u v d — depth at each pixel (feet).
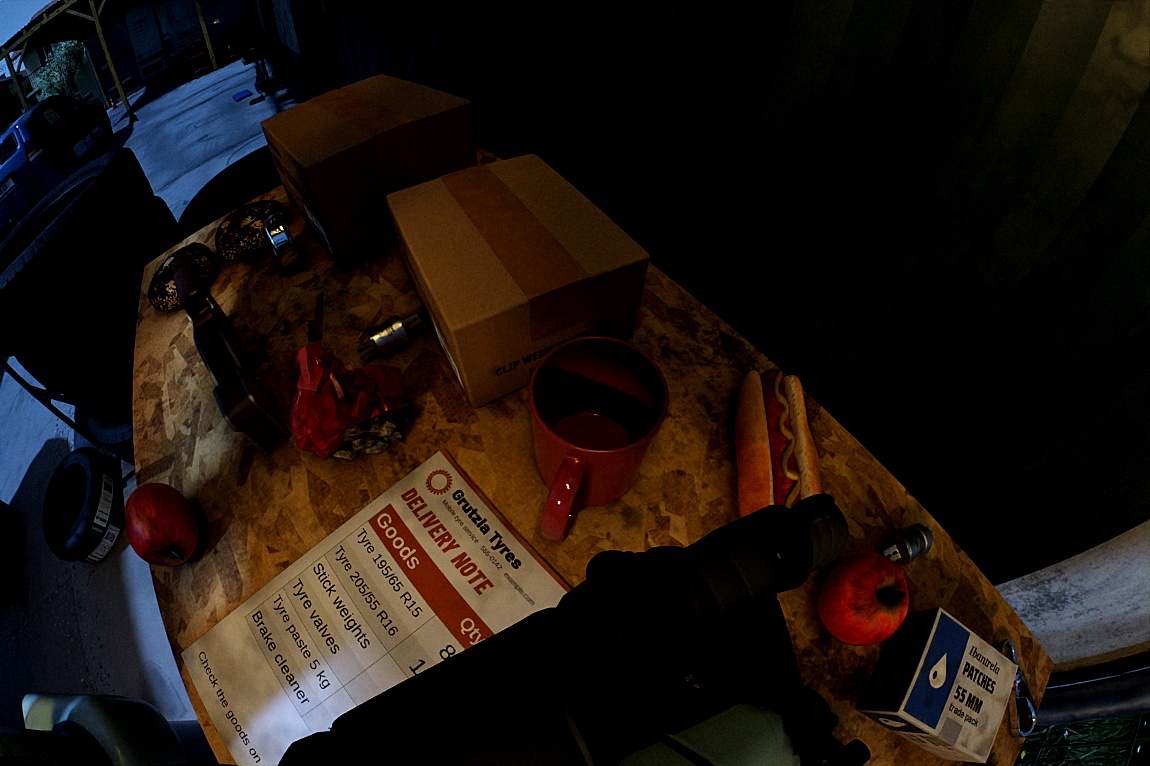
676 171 1.698
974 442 1.114
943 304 1.065
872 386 1.454
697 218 1.711
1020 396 0.907
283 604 0.757
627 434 1.096
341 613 0.774
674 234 1.900
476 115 2.628
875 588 0.715
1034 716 0.534
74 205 1.289
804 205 1.320
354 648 0.733
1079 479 0.786
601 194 2.115
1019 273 0.801
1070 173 0.543
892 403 1.405
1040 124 0.548
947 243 0.949
